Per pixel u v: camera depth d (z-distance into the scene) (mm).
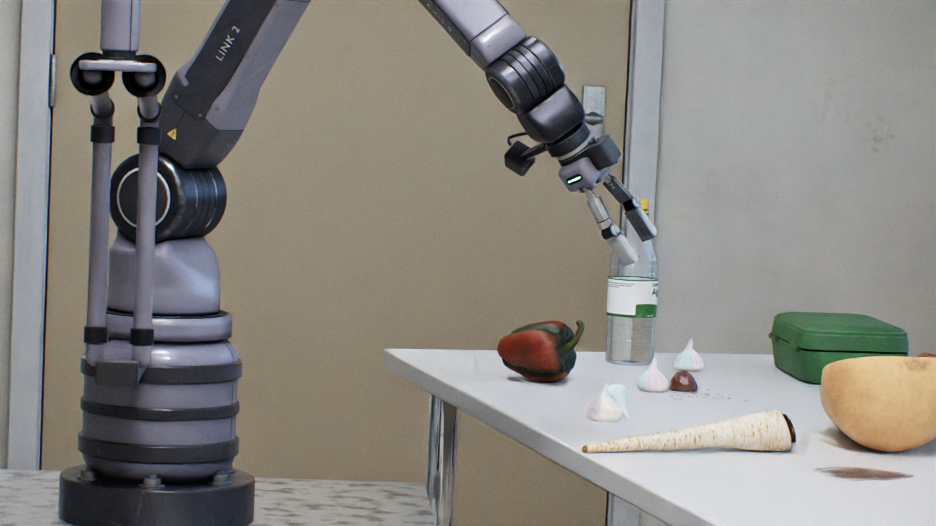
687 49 4982
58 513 2851
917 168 5114
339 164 4840
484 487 4957
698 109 4997
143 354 2620
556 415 2990
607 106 4955
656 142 4967
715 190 5018
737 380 3403
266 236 4818
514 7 4896
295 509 2960
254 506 2968
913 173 5113
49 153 4710
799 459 2730
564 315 4967
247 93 2801
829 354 3382
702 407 3116
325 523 2880
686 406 3119
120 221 2818
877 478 2624
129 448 2785
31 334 4714
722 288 5037
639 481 2540
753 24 5009
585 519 5010
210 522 2793
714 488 2517
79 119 4718
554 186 4942
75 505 2802
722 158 5016
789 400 3219
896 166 5103
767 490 2519
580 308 4974
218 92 2773
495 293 4931
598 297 4981
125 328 2792
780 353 3518
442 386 3272
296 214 4828
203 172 2835
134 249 2809
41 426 4763
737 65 5008
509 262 4933
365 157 4850
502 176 4916
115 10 2318
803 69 5041
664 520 2456
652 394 3219
